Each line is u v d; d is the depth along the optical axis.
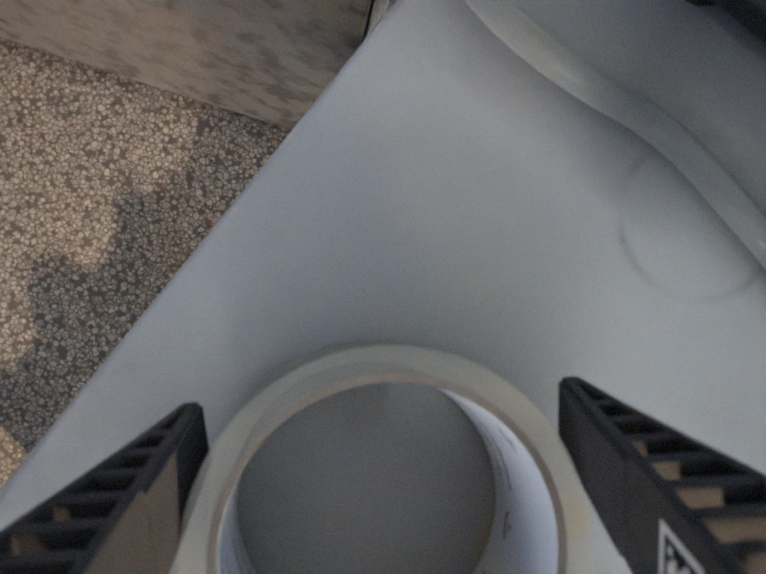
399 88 0.201
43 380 1.000
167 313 0.190
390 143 0.200
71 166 1.017
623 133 0.209
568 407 0.159
